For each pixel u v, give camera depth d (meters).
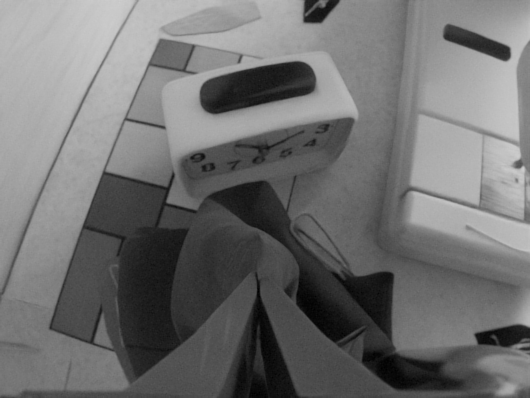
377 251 0.346
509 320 0.330
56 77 0.327
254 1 0.426
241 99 0.264
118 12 0.397
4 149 0.284
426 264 0.344
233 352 0.082
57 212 0.343
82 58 0.359
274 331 0.090
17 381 0.295
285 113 0.271
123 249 0.316
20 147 0.304
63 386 0.297
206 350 0.082
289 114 0.271
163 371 0.075
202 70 0.393
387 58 0.412
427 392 0.058
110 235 0.338
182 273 0.226
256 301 0.109
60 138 0.363
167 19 0.415
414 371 0.225
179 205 0.349
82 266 0.328
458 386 0.176
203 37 0.408
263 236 0.141
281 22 0.420
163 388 0.070
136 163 0.359
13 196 0.311
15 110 0.284
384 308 0.299
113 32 0.402
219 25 0.412
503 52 0.220
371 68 0.406
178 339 0.302
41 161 0.341
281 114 0.270
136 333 0.297
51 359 0.303
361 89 0.397
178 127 0.269
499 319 0.330
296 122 0.271
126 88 0.385
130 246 0.313
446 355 0.210
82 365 0.303
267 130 0.268
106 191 0.350
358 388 0.070
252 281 0.116
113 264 0.328
